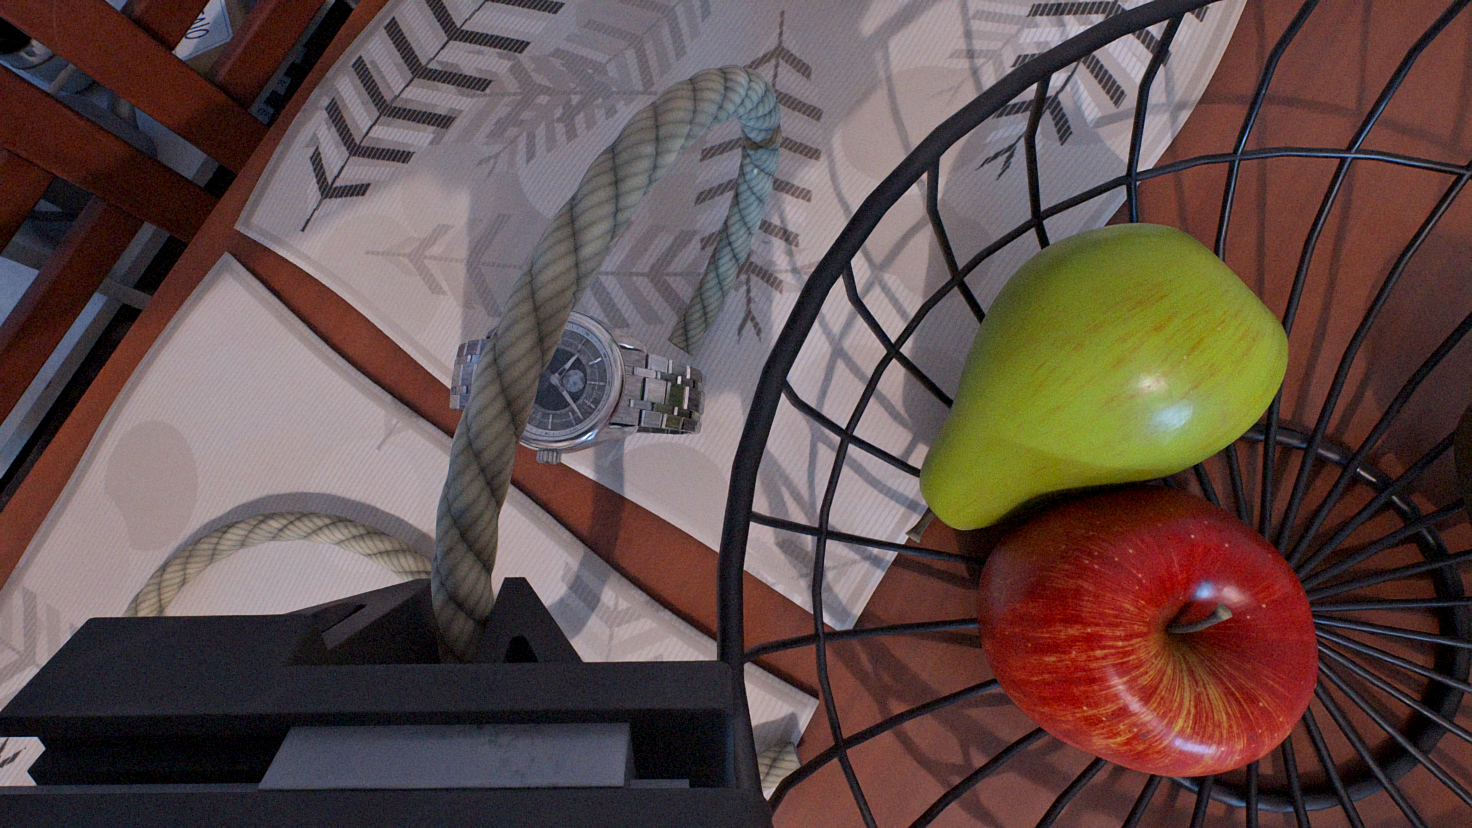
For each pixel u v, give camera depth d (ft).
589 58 0.985
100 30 1.270
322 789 0.273
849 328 0.875
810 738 0.813
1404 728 0.739
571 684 0.299
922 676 0.808
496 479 0.424
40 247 2.119
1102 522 0.598
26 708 0.297
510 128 0.985
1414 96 0.839
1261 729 0.546
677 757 0.303
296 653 0.323
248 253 1.018
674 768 0.306
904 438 0.842
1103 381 0.564
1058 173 0.869
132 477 0.971
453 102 1.003
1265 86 0.676
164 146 2.367
